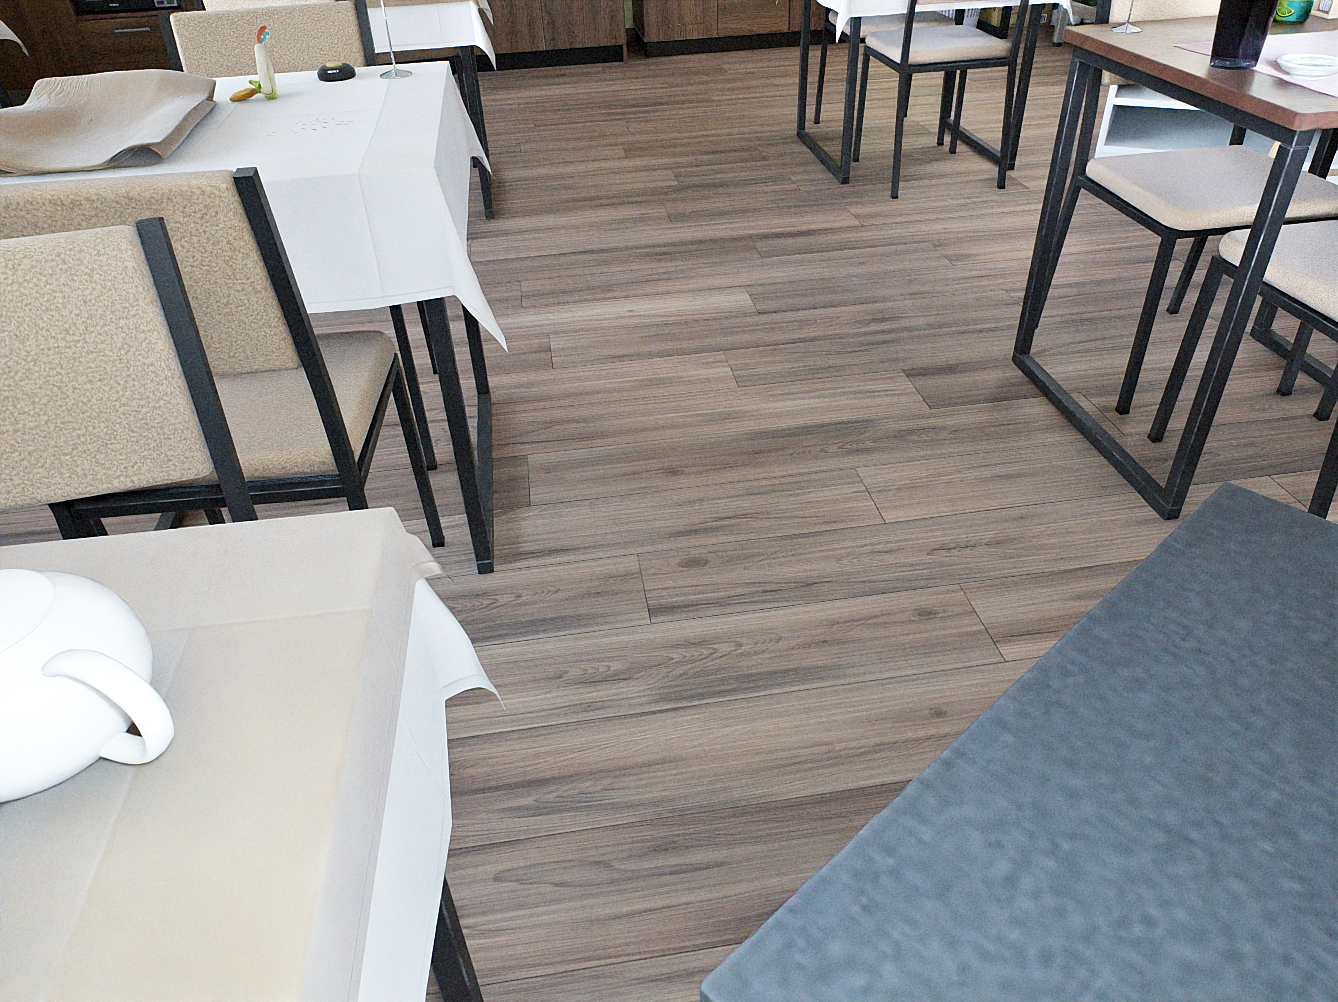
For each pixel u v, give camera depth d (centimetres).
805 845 127.1
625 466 202.4
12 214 97.1
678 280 281.3
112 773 47.4
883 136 393.1
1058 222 227.7
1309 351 231.3
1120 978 36.2
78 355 87.7
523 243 310.7
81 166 132.4
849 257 290.3
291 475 128.0
